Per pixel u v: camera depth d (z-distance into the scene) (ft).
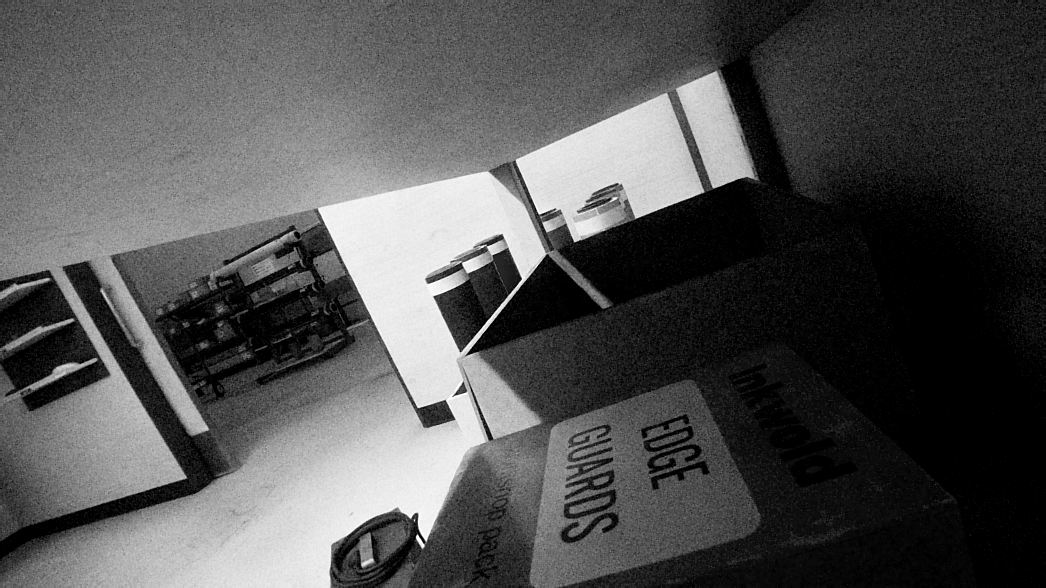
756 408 0.757
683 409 0.845
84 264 8.903
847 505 0.516
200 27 0.289
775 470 0.614
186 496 9.479
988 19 0.790
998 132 0.868
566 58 0.807
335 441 8.999
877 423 1.089
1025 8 0.710
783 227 1.762
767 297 1.108
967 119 0.940
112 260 8.854
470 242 6.848
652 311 1.178
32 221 0.462
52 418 9.816
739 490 0.608
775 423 0.702
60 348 9.118
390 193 6.892
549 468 0.845
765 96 2.275
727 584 0.517
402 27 0.420
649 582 0.533
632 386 1.220
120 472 9.801
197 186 0.605
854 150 1.530
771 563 0.506
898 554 0.487
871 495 0.515
